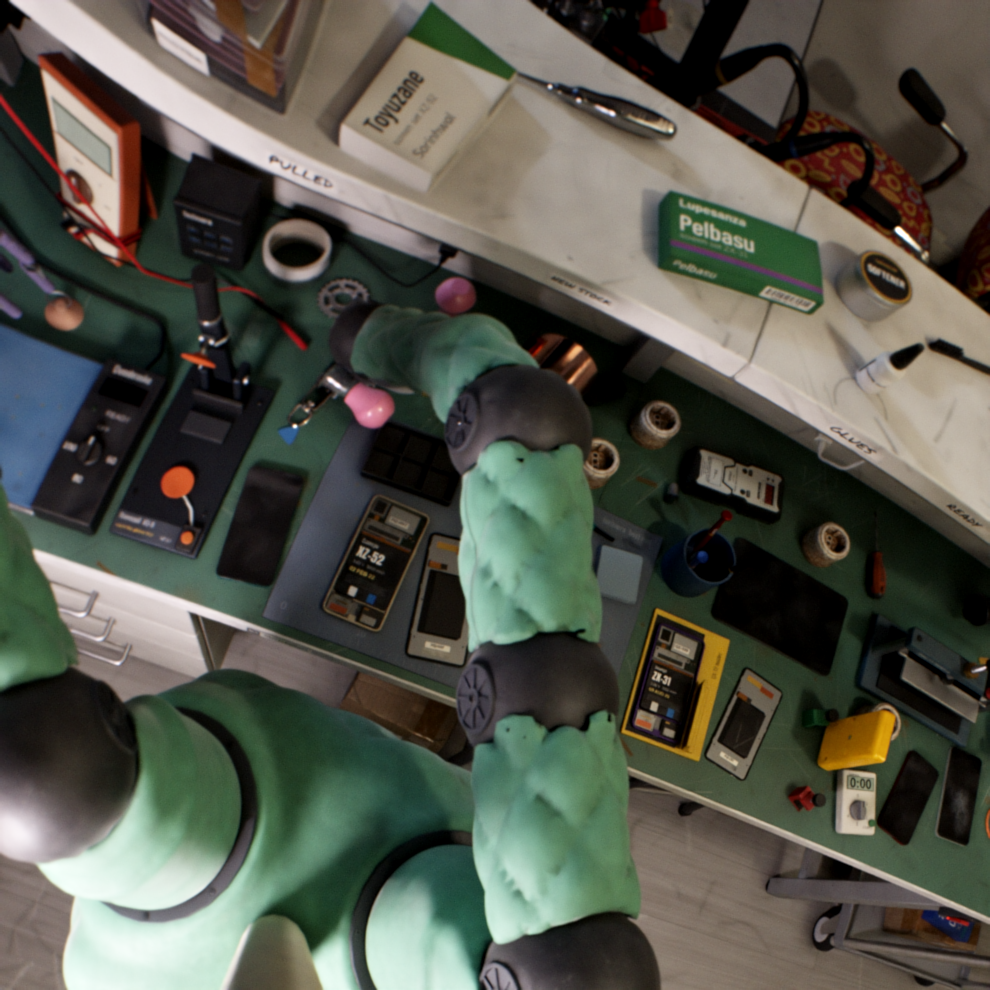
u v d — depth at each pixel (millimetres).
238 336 887
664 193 689
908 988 2296
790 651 1213
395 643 997
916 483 840
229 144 550
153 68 505
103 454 801
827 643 1239
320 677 1667
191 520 874
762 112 1182
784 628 1208
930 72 1693
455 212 609
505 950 541
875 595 1262
